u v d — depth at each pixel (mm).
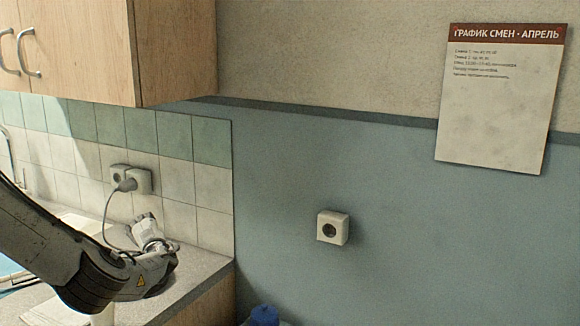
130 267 755
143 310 1107
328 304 1236
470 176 956
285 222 1237
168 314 1128
